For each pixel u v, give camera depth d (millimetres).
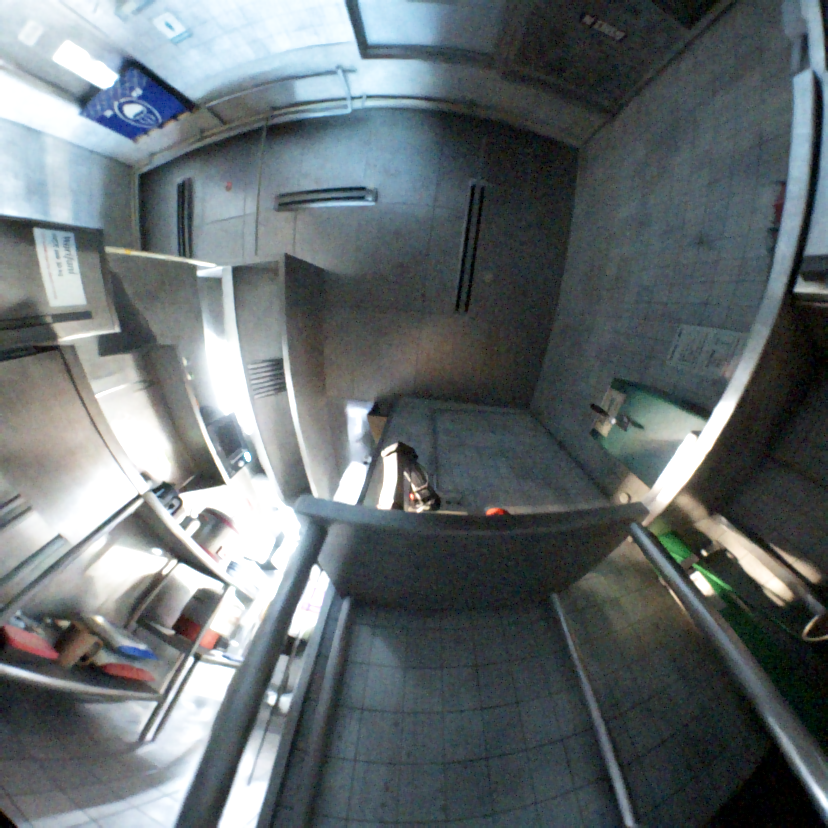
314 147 1041
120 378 532
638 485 763
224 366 1764
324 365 1896
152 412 721
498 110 864
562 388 1542
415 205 1321
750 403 191
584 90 523
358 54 488
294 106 788
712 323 458
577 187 1091
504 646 374
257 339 1472
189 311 879
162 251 1230
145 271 550
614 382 680
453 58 521
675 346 629
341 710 216
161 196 965
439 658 349
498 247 1462
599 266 1087
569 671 291
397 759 147
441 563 319
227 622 712
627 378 915
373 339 1801
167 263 653
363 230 1400
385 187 1247
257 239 1350
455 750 166
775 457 235
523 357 1867
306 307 1410
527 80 571
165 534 637
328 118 928
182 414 839
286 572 194
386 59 536
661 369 706
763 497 255
